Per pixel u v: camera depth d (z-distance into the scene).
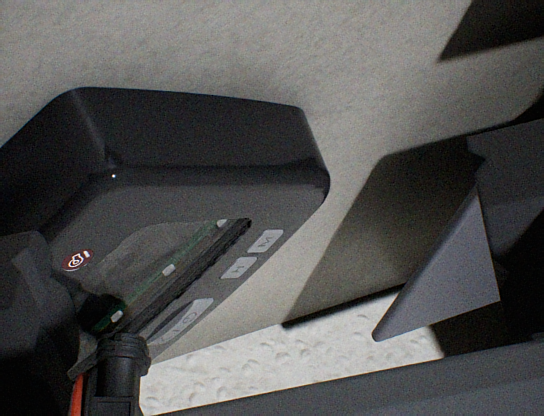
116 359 0.406
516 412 0.105
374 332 0.505
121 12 0.336
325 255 0.527
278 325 0.569
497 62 0.455
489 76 0.461
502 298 0.150
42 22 0.325
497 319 0.603
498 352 0.112
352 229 0.518
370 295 0.591
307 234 0.502
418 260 0.580
